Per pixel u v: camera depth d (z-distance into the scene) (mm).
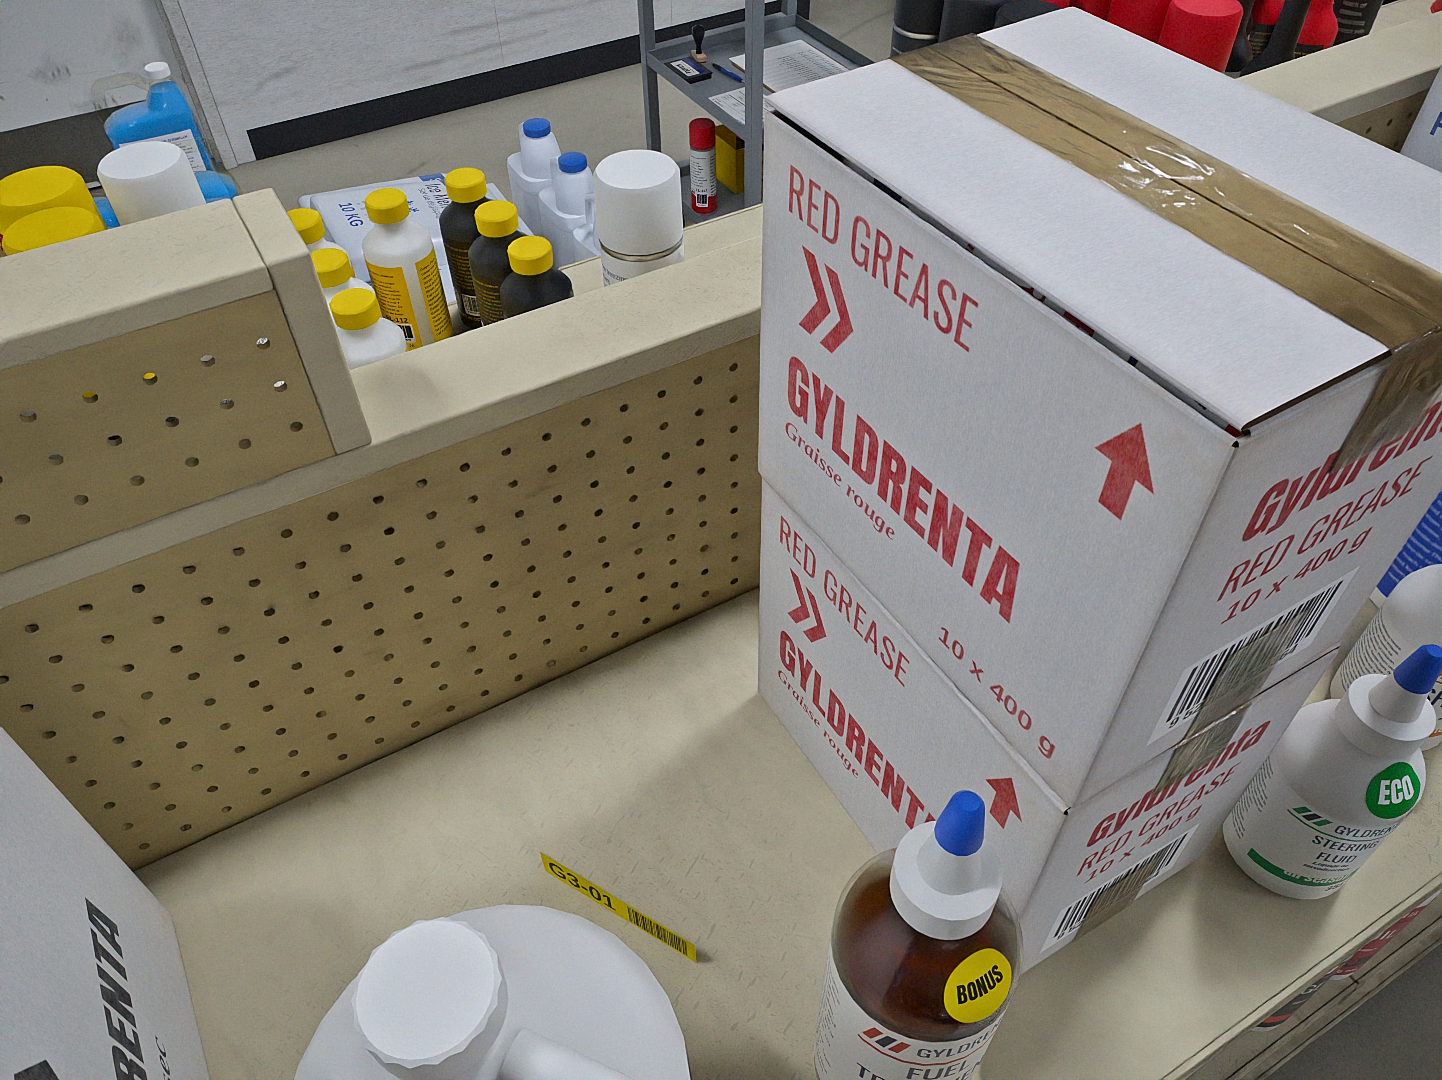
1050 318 350
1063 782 452
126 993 516
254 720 653
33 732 575
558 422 623
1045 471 382
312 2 3228
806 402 520
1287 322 331
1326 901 651
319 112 3437
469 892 664
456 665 715
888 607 529
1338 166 397
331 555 601
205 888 670
